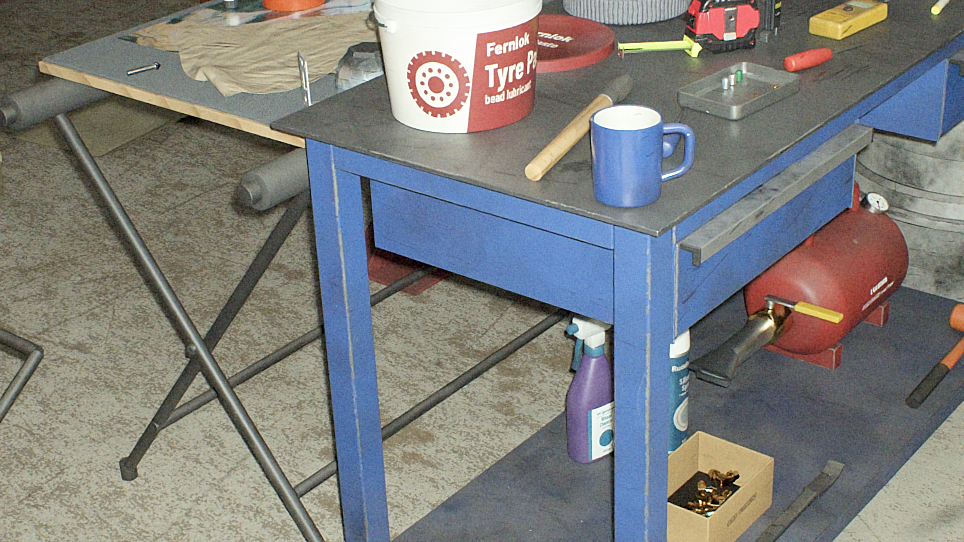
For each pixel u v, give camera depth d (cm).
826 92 201.7
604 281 185.2
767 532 235.7
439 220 199.4
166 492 282.5
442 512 246.4
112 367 324.7
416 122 195.2
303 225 385.0
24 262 372.4
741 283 192.5
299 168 215.1
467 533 241.1
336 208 203.1
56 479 287.8
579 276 187.5
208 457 292.4
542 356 321.5
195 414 306.5
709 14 213.6
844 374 279.5
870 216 287.3
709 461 249.2
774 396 273.7
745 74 207.6
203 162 424.9
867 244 281.1
